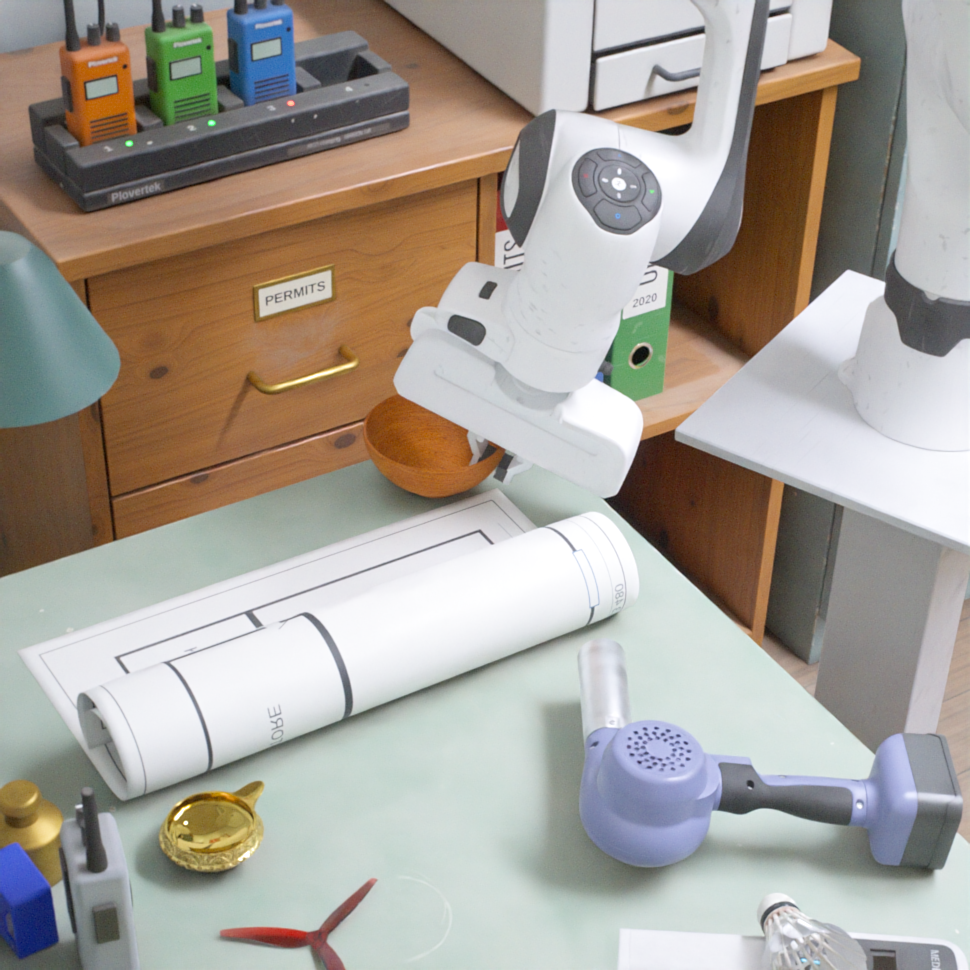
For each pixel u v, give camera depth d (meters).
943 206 1.710
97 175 1.862
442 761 1.508
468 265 1.629
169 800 1.461
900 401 1.821
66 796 1.458
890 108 2.301
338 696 1.492
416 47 2.189
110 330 1.913
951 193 1.707
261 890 1.402
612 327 1.582
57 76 2.087
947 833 1.419
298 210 1.932
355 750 1.511
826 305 2.004
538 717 1.551
